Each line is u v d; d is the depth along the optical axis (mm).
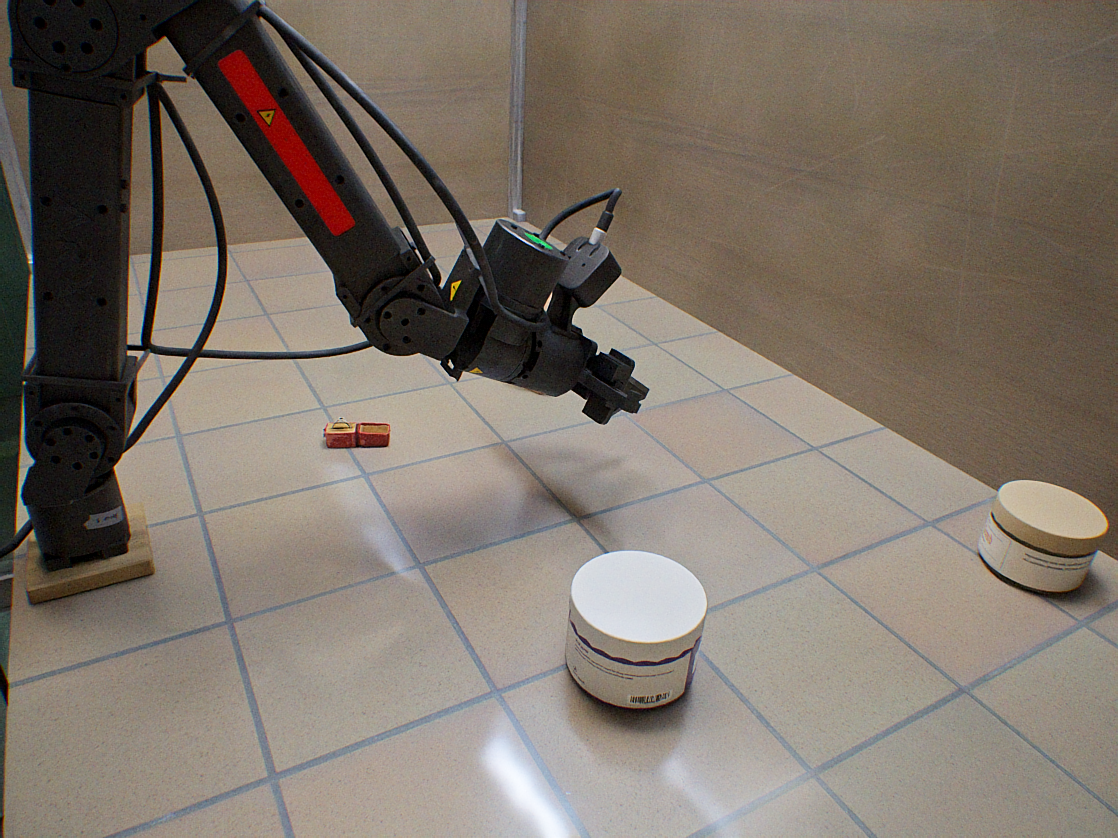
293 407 837
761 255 974
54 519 558
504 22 1353
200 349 604
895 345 828
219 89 466
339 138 1308
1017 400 722
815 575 637
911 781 473
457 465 754
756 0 897
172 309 1053
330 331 1013
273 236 1327
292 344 974
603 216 641
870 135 802
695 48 1001
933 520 711
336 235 528
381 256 543
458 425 820
